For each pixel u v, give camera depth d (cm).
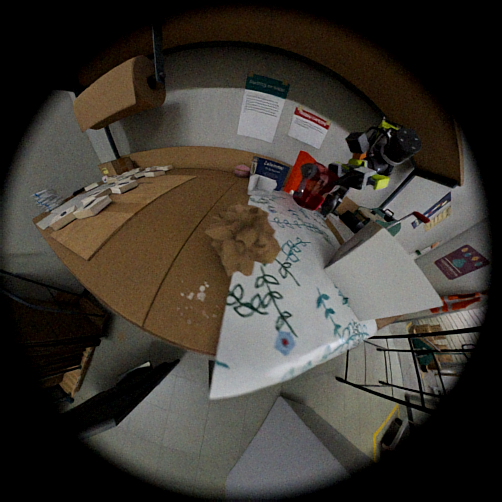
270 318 8.6
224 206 20.5
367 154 9.0
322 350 6.6
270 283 11.3
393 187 25.7
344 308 10.2
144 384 16.1
